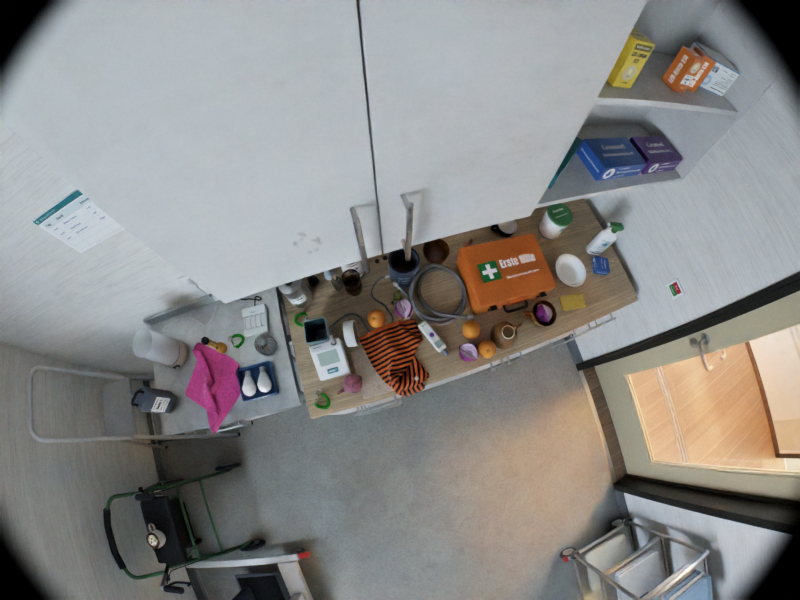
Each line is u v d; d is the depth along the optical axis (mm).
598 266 1280
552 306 1201
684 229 943
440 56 300
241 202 429
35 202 466
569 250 1351
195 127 284
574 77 356
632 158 755
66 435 1080
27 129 164
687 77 441
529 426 1933
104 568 906
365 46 268
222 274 584
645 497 1396
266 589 1457
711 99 504
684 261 986
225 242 499
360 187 494
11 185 387
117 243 751
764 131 477
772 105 417
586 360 1927
